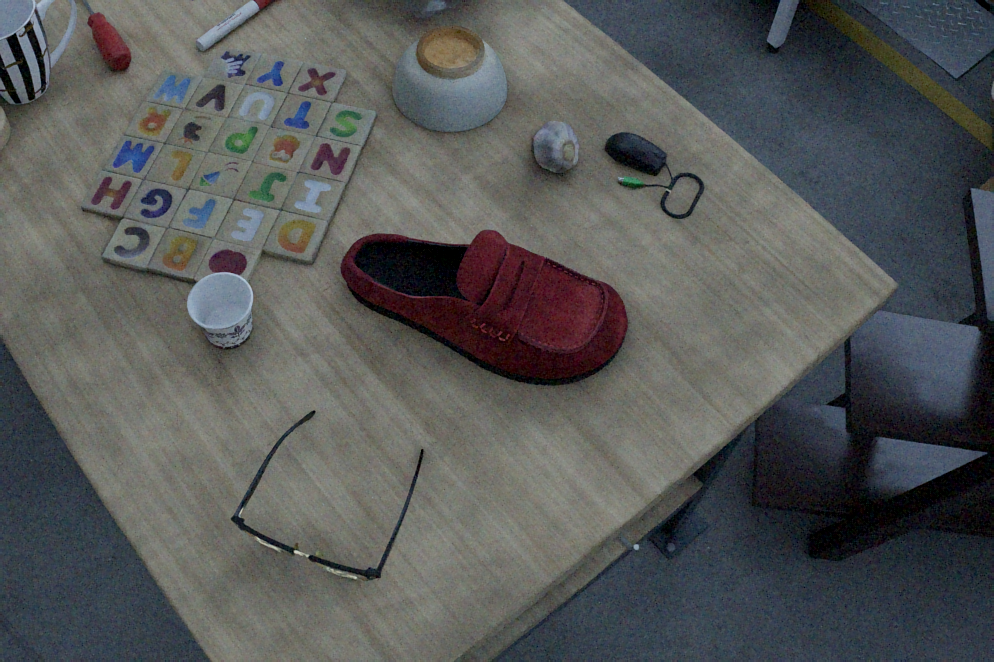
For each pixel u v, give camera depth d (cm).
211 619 86.7
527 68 123.1
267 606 87.6
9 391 184.6
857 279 108.6
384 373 100.4
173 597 87.5
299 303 104.3
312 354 101.2
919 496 151.1
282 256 106.6
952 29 249.4
